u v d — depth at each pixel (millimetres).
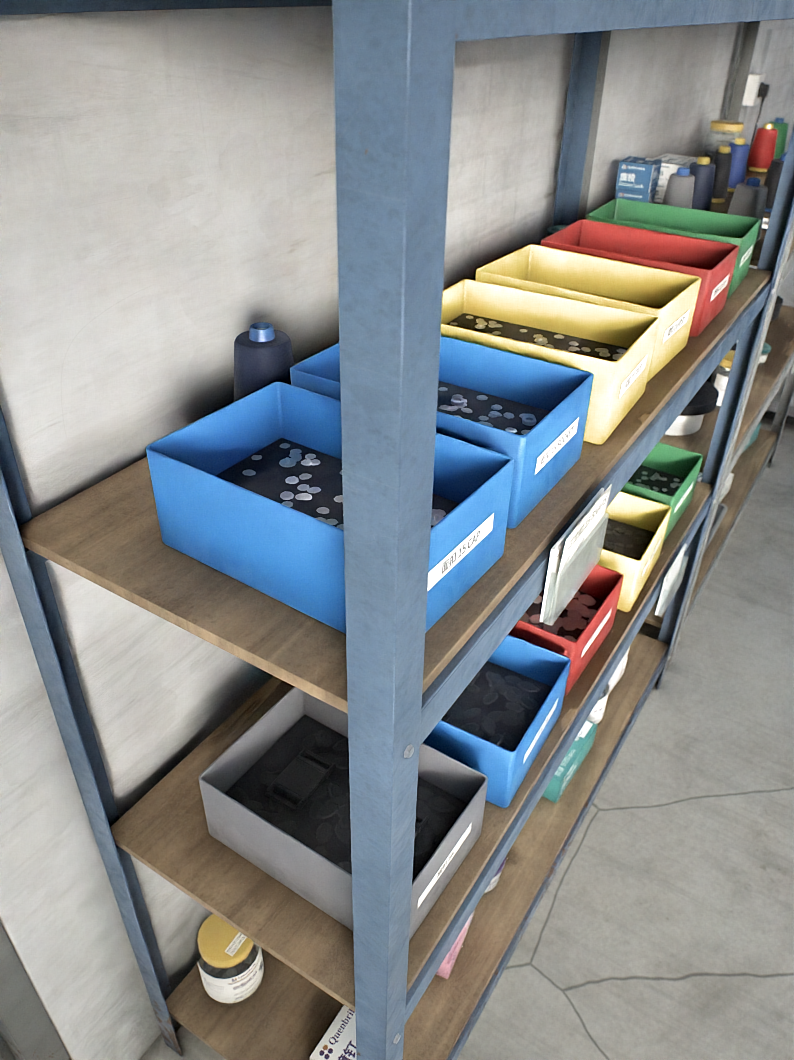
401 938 666
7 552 678
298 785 904
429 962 809
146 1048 1204
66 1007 997
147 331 764
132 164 689
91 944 1001
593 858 1495
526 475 667
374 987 693
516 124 1263
